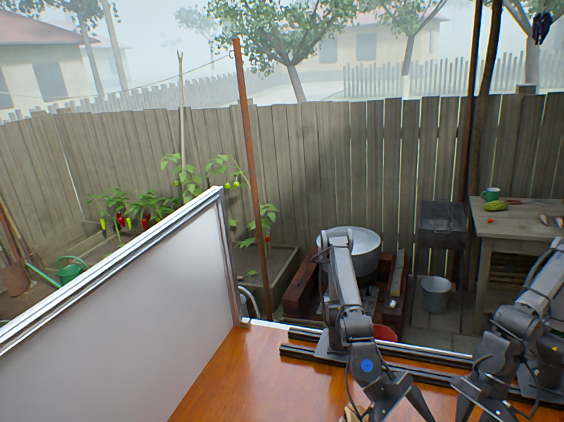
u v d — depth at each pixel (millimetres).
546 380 1038
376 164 2955
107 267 824
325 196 3201
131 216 4033
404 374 777
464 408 794
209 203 1195
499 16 2264
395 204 3026
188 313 1174
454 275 3043
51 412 749
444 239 2374
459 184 2775
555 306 985
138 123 3549
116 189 3880
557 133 2483
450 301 2874
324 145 3035
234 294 1398
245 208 3514
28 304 3330
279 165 3233
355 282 951
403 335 2584
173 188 3704
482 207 2478
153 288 1014
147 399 1016
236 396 1161
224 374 1245
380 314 2735
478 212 2474
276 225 3473
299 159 3151
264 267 2591
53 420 754
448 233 2293
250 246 3557
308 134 3044
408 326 2666
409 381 774
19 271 3484
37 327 680
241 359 1301
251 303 2857
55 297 731
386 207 3060
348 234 1058
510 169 2656
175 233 1090
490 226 2281
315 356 1235
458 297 2910
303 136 3083
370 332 854
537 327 753
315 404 1111
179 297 1126
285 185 3286
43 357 727
